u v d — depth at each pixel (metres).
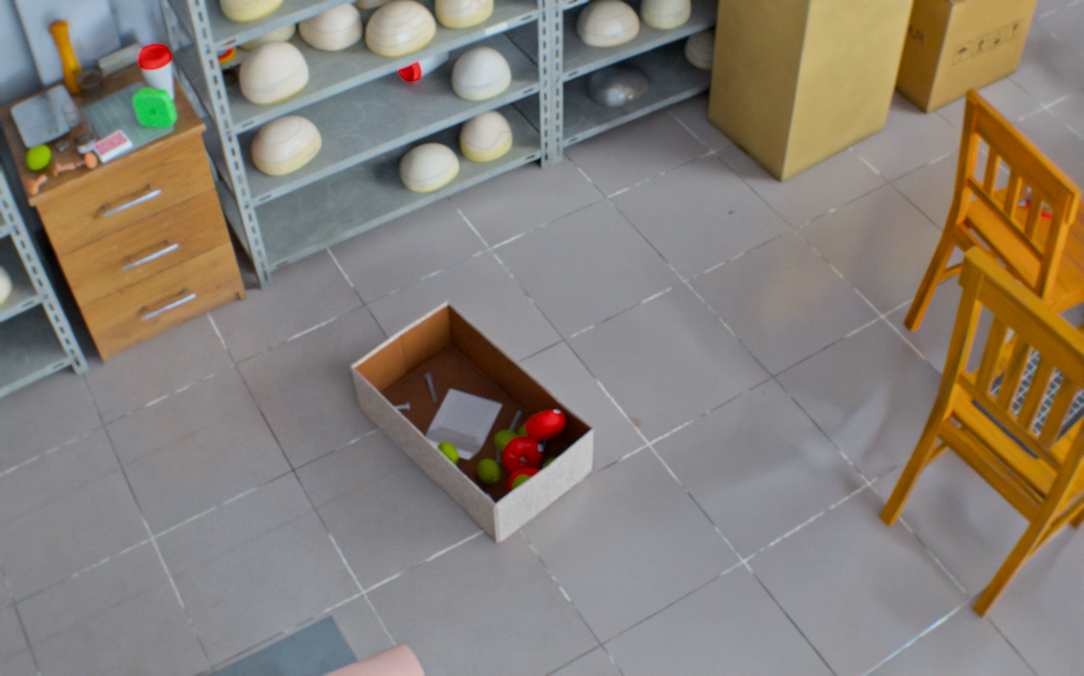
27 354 3.237
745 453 3.102
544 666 2.720
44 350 3.246
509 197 3.736
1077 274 2.897
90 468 3.082
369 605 2.826
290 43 3.257
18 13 2.951
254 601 2.830
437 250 3.590
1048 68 4.209
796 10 3.281
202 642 2.753
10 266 3.090
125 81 3.060
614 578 2.871
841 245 3.590
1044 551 2.878
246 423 3.181
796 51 3.379
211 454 3.114
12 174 3.331
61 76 3.082
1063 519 2.709
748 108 3.707
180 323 3.408
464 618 2.804
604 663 2.723
